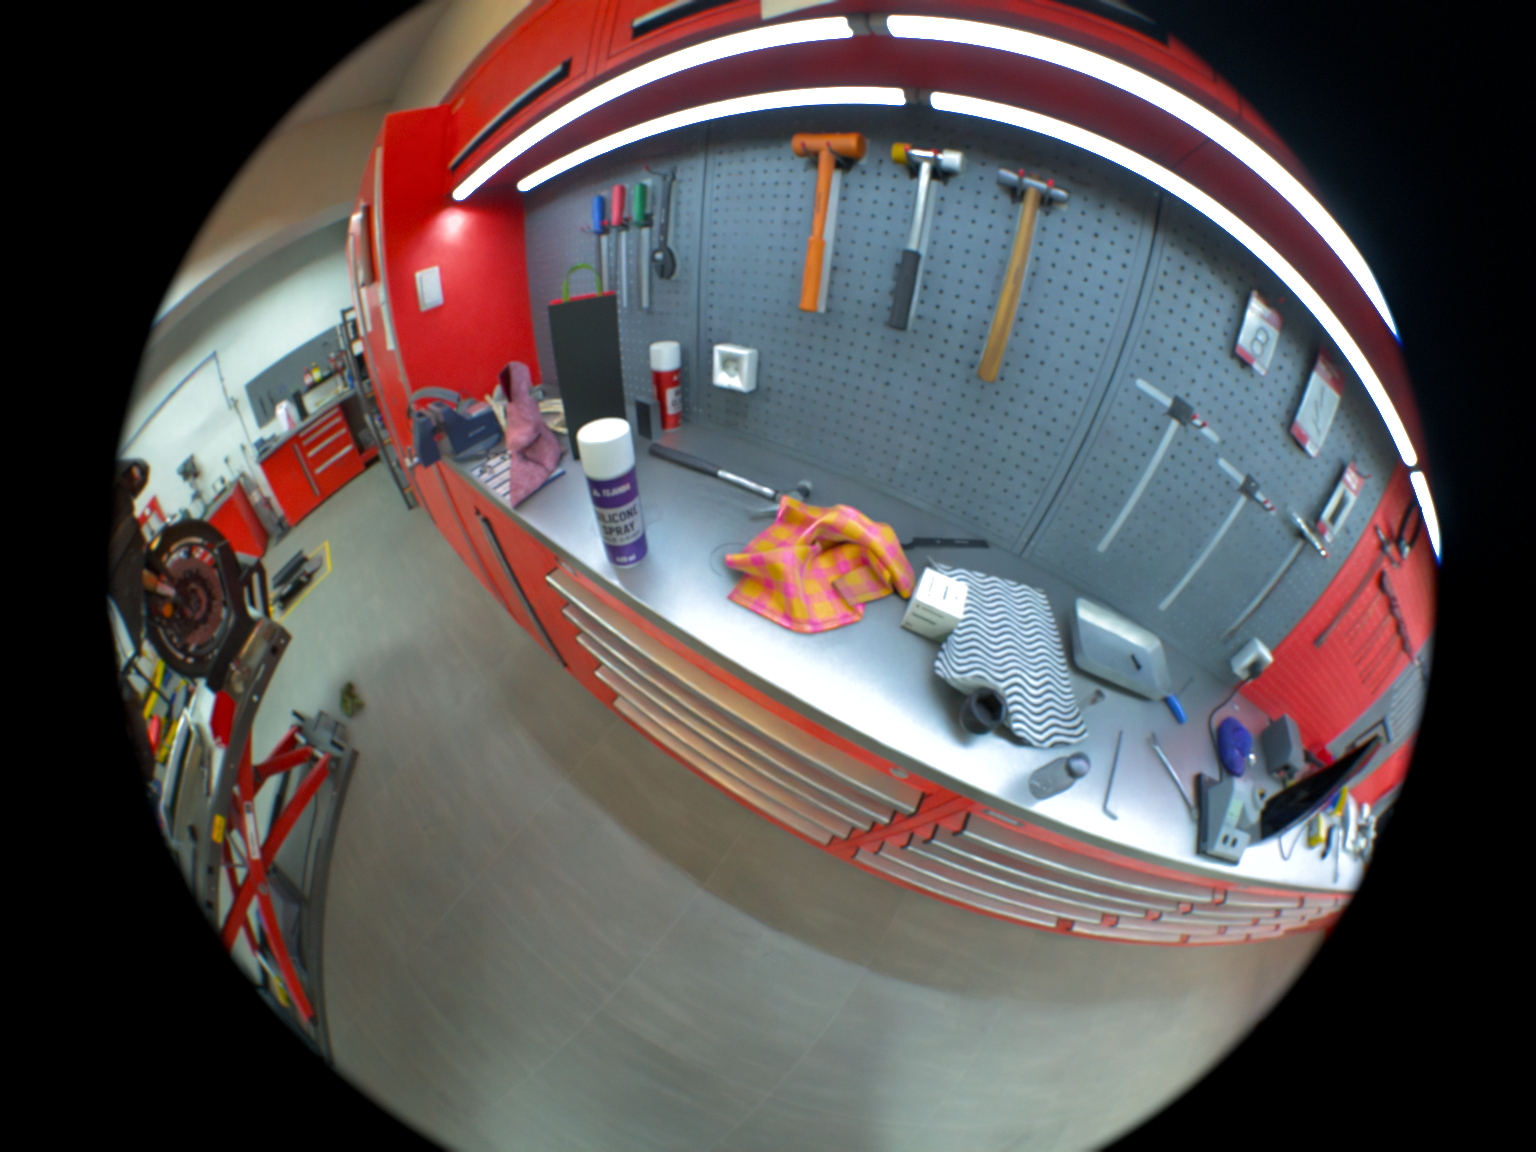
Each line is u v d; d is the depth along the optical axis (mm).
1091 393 396
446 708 1158
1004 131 209
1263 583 291
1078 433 443
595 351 585
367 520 1895
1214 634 422
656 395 766
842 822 653
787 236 487
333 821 581
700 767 873
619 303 737
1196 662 458
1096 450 438
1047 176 229
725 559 551
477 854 805
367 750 896
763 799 829
